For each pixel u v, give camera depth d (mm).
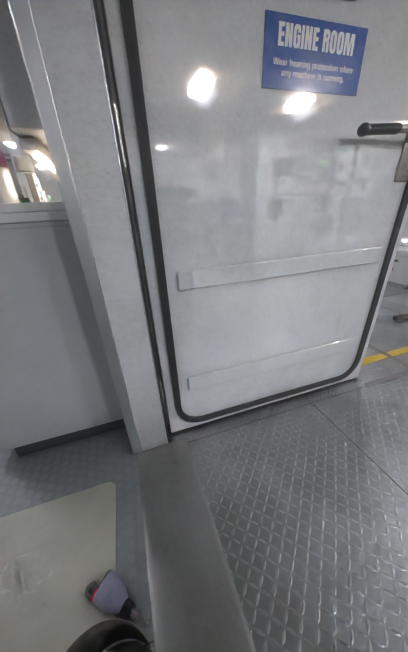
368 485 780
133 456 918
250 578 598
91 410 946
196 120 575
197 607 557
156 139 566
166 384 877
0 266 660
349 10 579
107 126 504
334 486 783
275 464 860
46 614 560
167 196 623
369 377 1260
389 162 784
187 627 531
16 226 635
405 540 650
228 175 648
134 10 470
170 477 834
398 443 910
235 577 601
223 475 834
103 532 700
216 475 835
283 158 675
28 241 656
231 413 1056
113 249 605
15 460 928
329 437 948
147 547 663
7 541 692
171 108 551
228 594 573
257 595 571
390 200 848
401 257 2562
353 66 631
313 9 557
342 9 574
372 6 591
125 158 560
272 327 923
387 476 803
